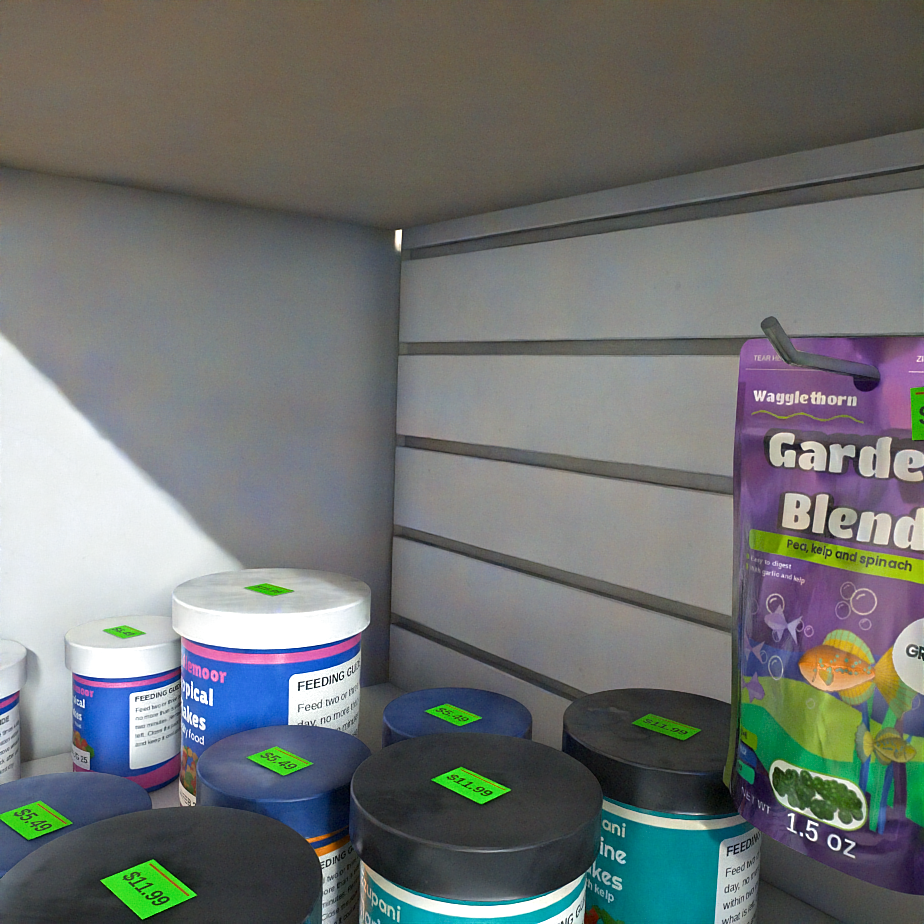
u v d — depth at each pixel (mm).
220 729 453
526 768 333
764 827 303
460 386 666
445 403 681
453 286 669
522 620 618
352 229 705
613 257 542
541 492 599
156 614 637
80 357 587
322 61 341
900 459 274
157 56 342
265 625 441
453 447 690
